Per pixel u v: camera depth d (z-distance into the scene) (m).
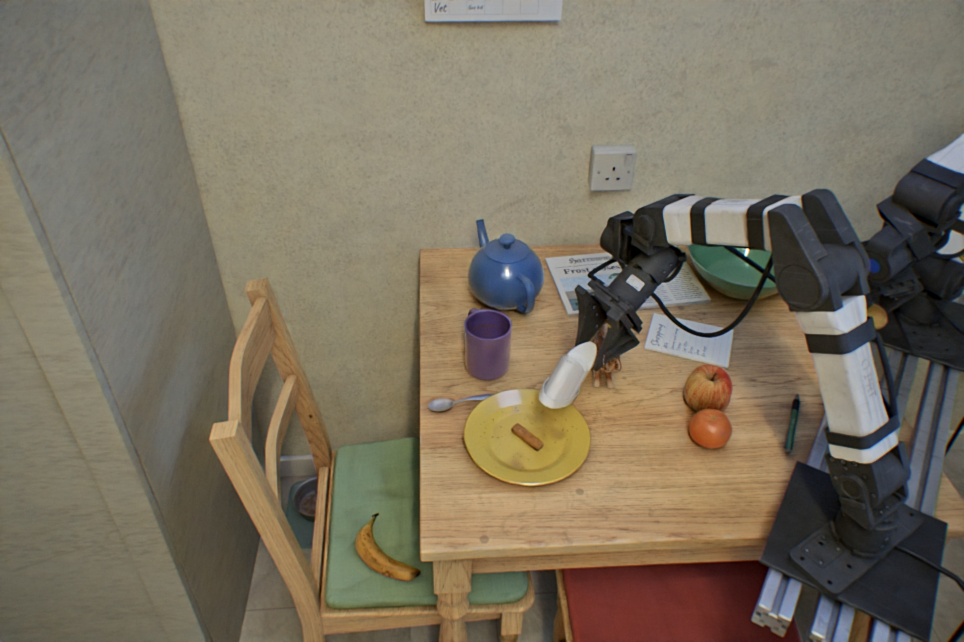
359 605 1.294
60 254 0.947
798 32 1.400
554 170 1.545
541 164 1.535
